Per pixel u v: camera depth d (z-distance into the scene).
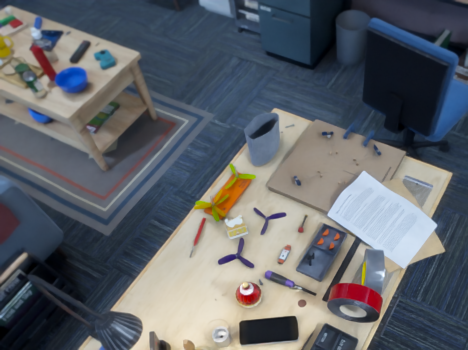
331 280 1.211
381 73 1.872
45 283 0.739
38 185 2.548
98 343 1.146
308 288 1.202
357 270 1.223
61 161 2.635
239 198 1.364
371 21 1.742
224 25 3.249
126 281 2.215
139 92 2.580
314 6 2.572
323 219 1.313
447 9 2.707
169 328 1.160
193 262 1.257
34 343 1.992
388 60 1.791
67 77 2.255
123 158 2.627
